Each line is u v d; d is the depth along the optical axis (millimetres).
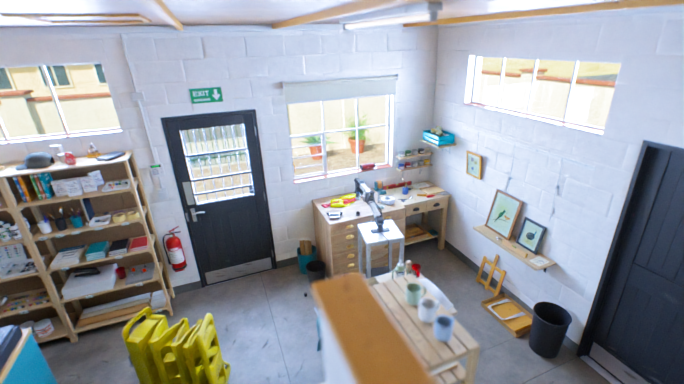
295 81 3747
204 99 3475
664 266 2474
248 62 3518
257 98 3676
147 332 2674
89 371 3165
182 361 2620
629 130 2457
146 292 3940
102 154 3260
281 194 4174
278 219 4274
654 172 2423
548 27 2887
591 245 2870
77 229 3165
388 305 1879
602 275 2827
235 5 1630
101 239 3558
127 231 3628
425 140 4442
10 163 3067
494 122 3625
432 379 772
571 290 3126
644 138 2384
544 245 3307
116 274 3625
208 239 4028
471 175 4058
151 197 3618
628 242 2665
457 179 4363
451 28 3984
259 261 4381
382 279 3018
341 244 3914
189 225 3874
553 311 3249
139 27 3036
